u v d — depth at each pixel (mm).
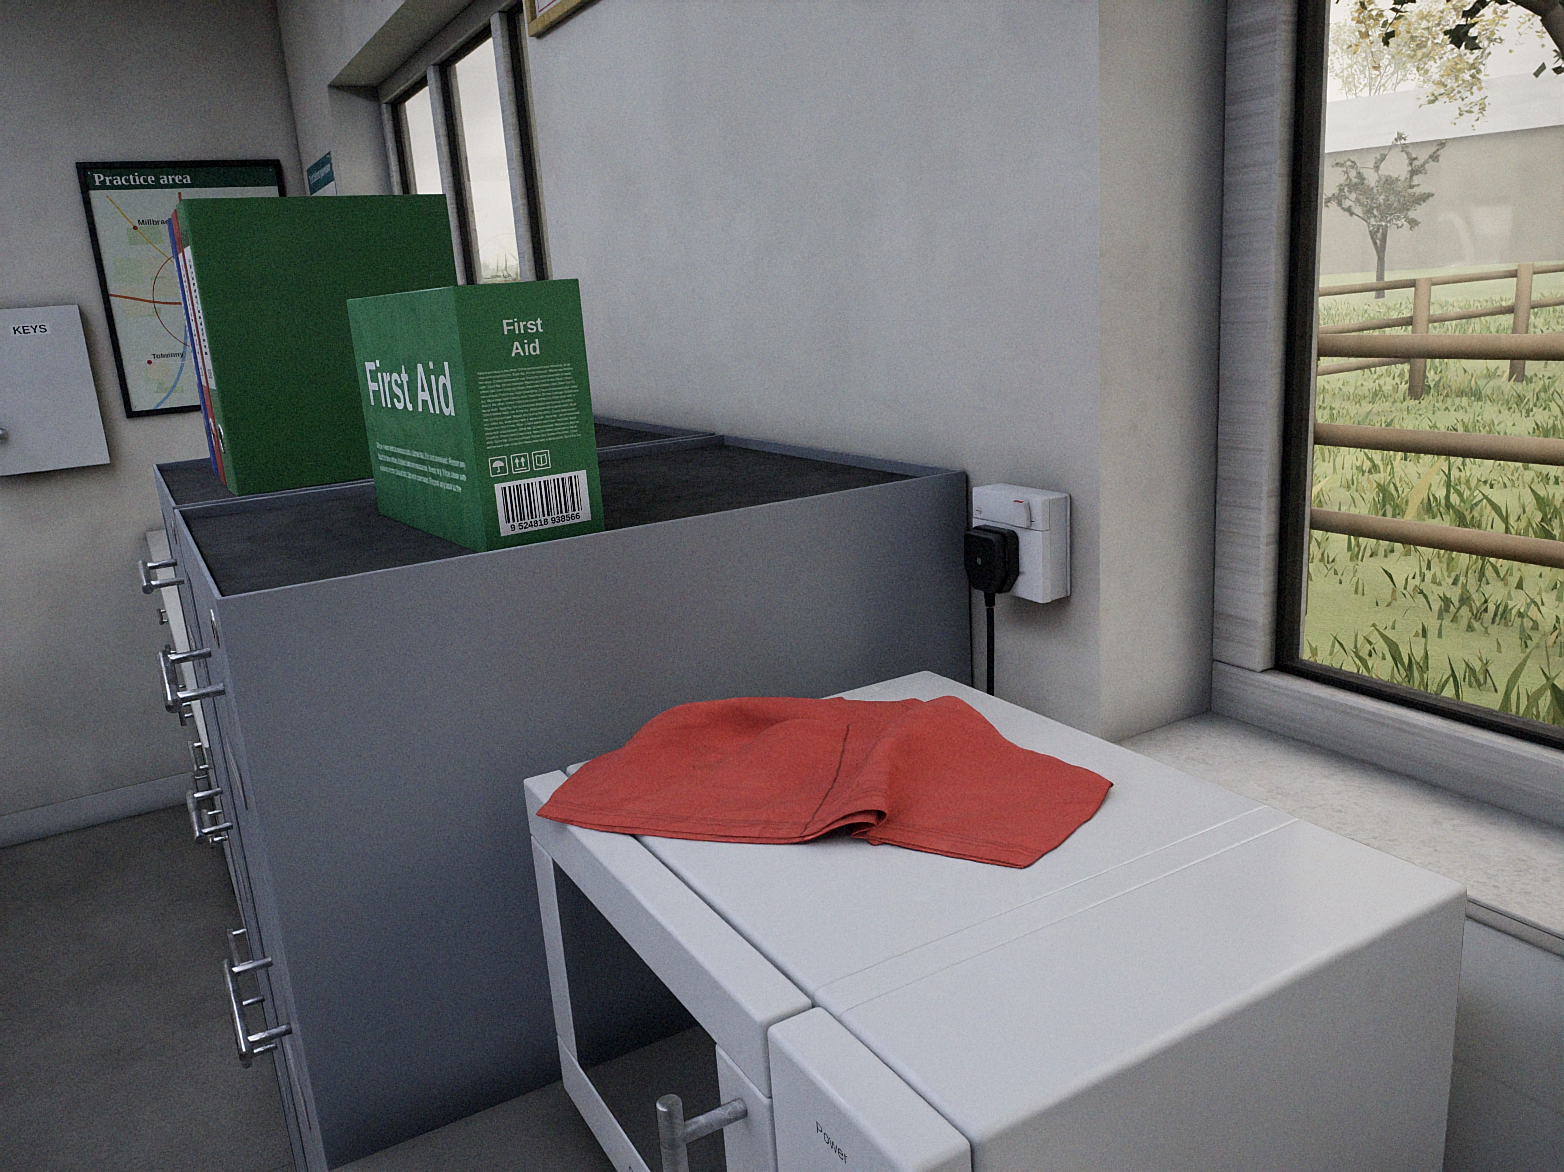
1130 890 615
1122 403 909
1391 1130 602
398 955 865
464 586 840
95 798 3677
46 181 3331
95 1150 2208
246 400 1291
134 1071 2438
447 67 2706
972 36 945
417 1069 889
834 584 999
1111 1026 506
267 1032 997
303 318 1310
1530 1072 687
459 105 2743
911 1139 450
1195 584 988
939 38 980
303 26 3235
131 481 3573
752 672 974
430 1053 892
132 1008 2668
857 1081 485
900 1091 478
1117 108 853
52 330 3333
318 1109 856
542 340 883
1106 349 890
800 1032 520
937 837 682
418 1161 839
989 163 955
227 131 3532
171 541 1509
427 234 1371
